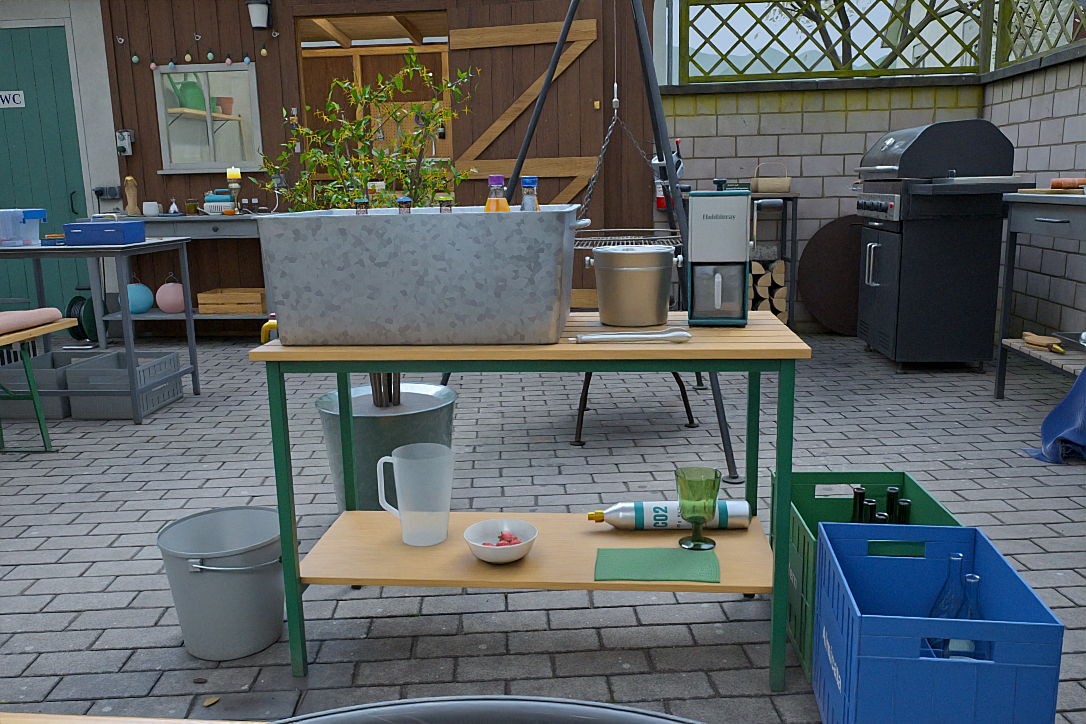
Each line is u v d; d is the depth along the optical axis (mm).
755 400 1958
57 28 5572
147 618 2016
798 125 5266
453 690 1700
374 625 1960
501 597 2078
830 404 3761
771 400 3852
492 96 5303
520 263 1570
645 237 3371
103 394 3686
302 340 1647
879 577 1620
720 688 1686
